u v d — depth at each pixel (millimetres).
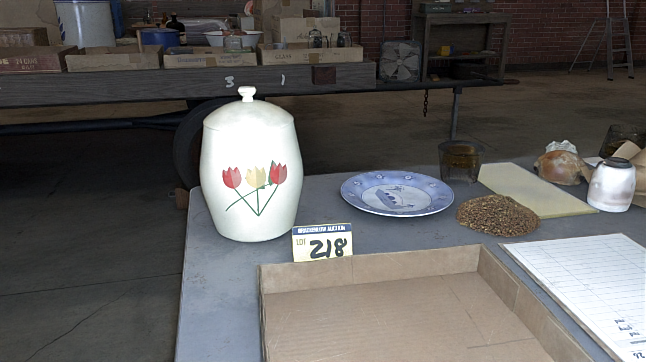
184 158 2464
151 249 2198
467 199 931
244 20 3493
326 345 542
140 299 1841
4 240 2279
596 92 5584
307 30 2568
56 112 4698
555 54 7069
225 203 729
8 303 1818
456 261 672
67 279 1969
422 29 6376
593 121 4342
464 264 677
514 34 6797
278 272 626
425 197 925
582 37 7069
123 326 1692
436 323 578
